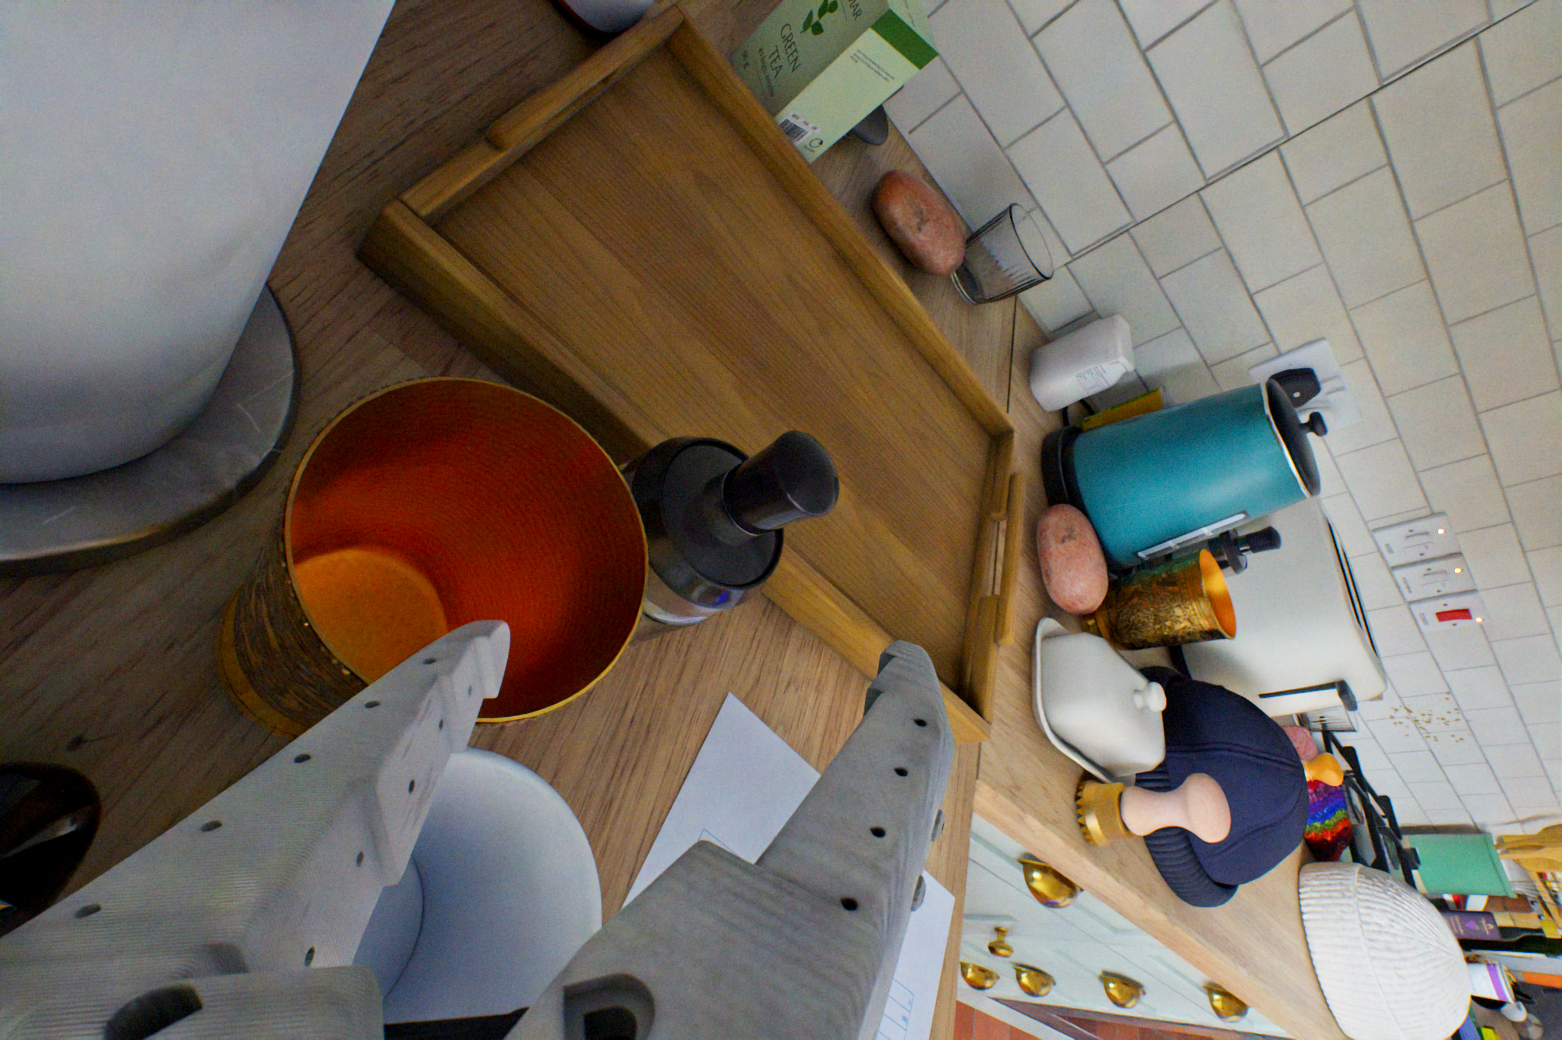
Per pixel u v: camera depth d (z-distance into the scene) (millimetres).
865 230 633
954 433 613
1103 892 621
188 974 55
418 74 341
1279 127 686
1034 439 767
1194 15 637
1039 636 595
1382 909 884
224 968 59
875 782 83
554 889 196
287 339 252
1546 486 916
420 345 299
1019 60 693
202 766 210
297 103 118
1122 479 700
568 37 428
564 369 309
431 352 302
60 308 134
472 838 213
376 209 304
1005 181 783
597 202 389
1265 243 769
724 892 55
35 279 125
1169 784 646
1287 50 641
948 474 582
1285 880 927
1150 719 603
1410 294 775
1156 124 708
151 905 61
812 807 78
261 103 112
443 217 316
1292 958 851
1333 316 812
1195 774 538
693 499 231
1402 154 681
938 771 86
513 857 205
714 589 230
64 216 114
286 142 125
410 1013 207
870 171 680
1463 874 1516
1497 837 1624
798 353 482
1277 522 878
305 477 166
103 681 201
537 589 233
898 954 75
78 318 138
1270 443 626
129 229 122
